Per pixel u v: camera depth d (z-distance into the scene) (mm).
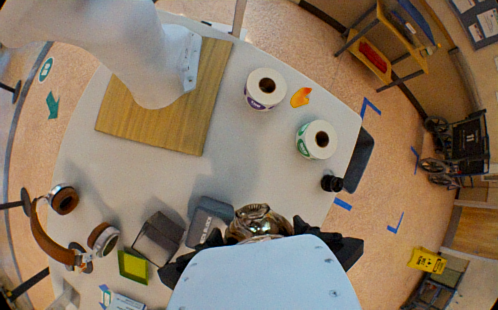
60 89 865
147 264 308
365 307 1283
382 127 1375
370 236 1294
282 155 399
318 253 88
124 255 311
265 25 1220
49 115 831
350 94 1319
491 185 877
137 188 337
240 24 937
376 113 1369
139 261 318
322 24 1333
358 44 1181
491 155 717
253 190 383
